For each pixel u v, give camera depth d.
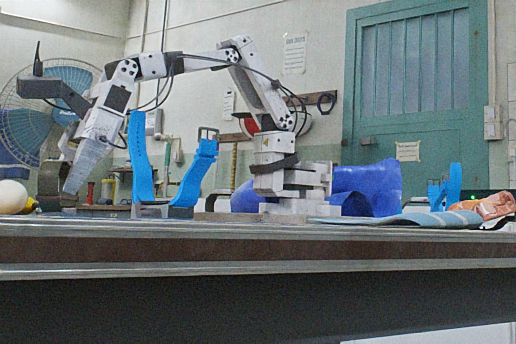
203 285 0.606
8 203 0.878
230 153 5.225
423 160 4.147
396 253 0.700
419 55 4.309
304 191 1.067
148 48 6.164
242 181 5.086
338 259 0.648
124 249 0.512
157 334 0.572
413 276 0.782
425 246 0.730
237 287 0.628
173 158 5.569
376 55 4.533
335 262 0.646
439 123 4.126
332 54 4.764
